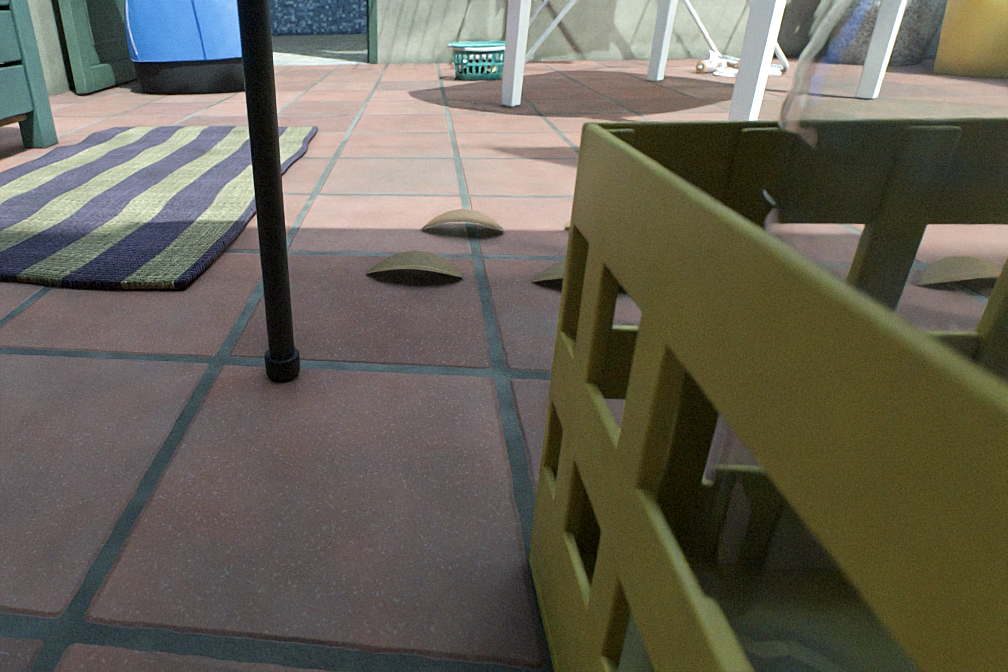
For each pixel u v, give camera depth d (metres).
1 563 0.275
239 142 1.076
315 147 1.053
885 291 0.200
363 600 0.253
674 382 0.134
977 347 0.207
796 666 0.216
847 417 0.078
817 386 0.083
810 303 0.085
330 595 0.255
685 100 1.405
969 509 0.061
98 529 0.291
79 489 0.316
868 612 0.234
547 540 0.233
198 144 1.079
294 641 0.237
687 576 0.124
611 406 0.367
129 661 0.232
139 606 0.253
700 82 1.679
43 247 0.623
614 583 0.161
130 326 0.477
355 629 0.241
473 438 0.344
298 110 1.425
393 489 0.310
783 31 2.229
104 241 0.633
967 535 0.061
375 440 0.345
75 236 0.655
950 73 1.672
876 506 0.073
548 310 0.482
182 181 0.852
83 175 0.895
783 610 0.235
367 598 0.253
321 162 0.952
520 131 1.131
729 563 0.255
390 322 0.471
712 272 0.111
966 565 0.061
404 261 0.552
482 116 1.286
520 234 0.638
